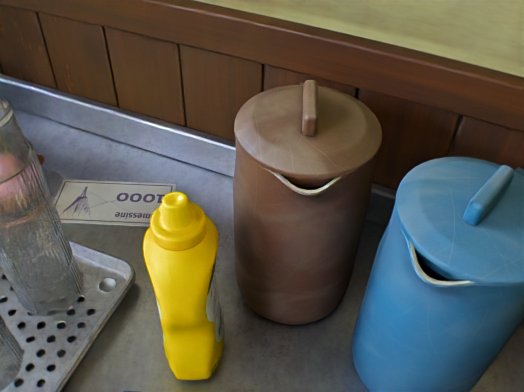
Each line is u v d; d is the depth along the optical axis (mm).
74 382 459
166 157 684
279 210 397
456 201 337
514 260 307
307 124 374
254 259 454
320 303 484
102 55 632
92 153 686
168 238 363
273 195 390
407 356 386
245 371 474
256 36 505
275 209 398
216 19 510
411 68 462
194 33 532
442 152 528
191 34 534
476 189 345
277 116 398
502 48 434
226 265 561
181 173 663
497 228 321
